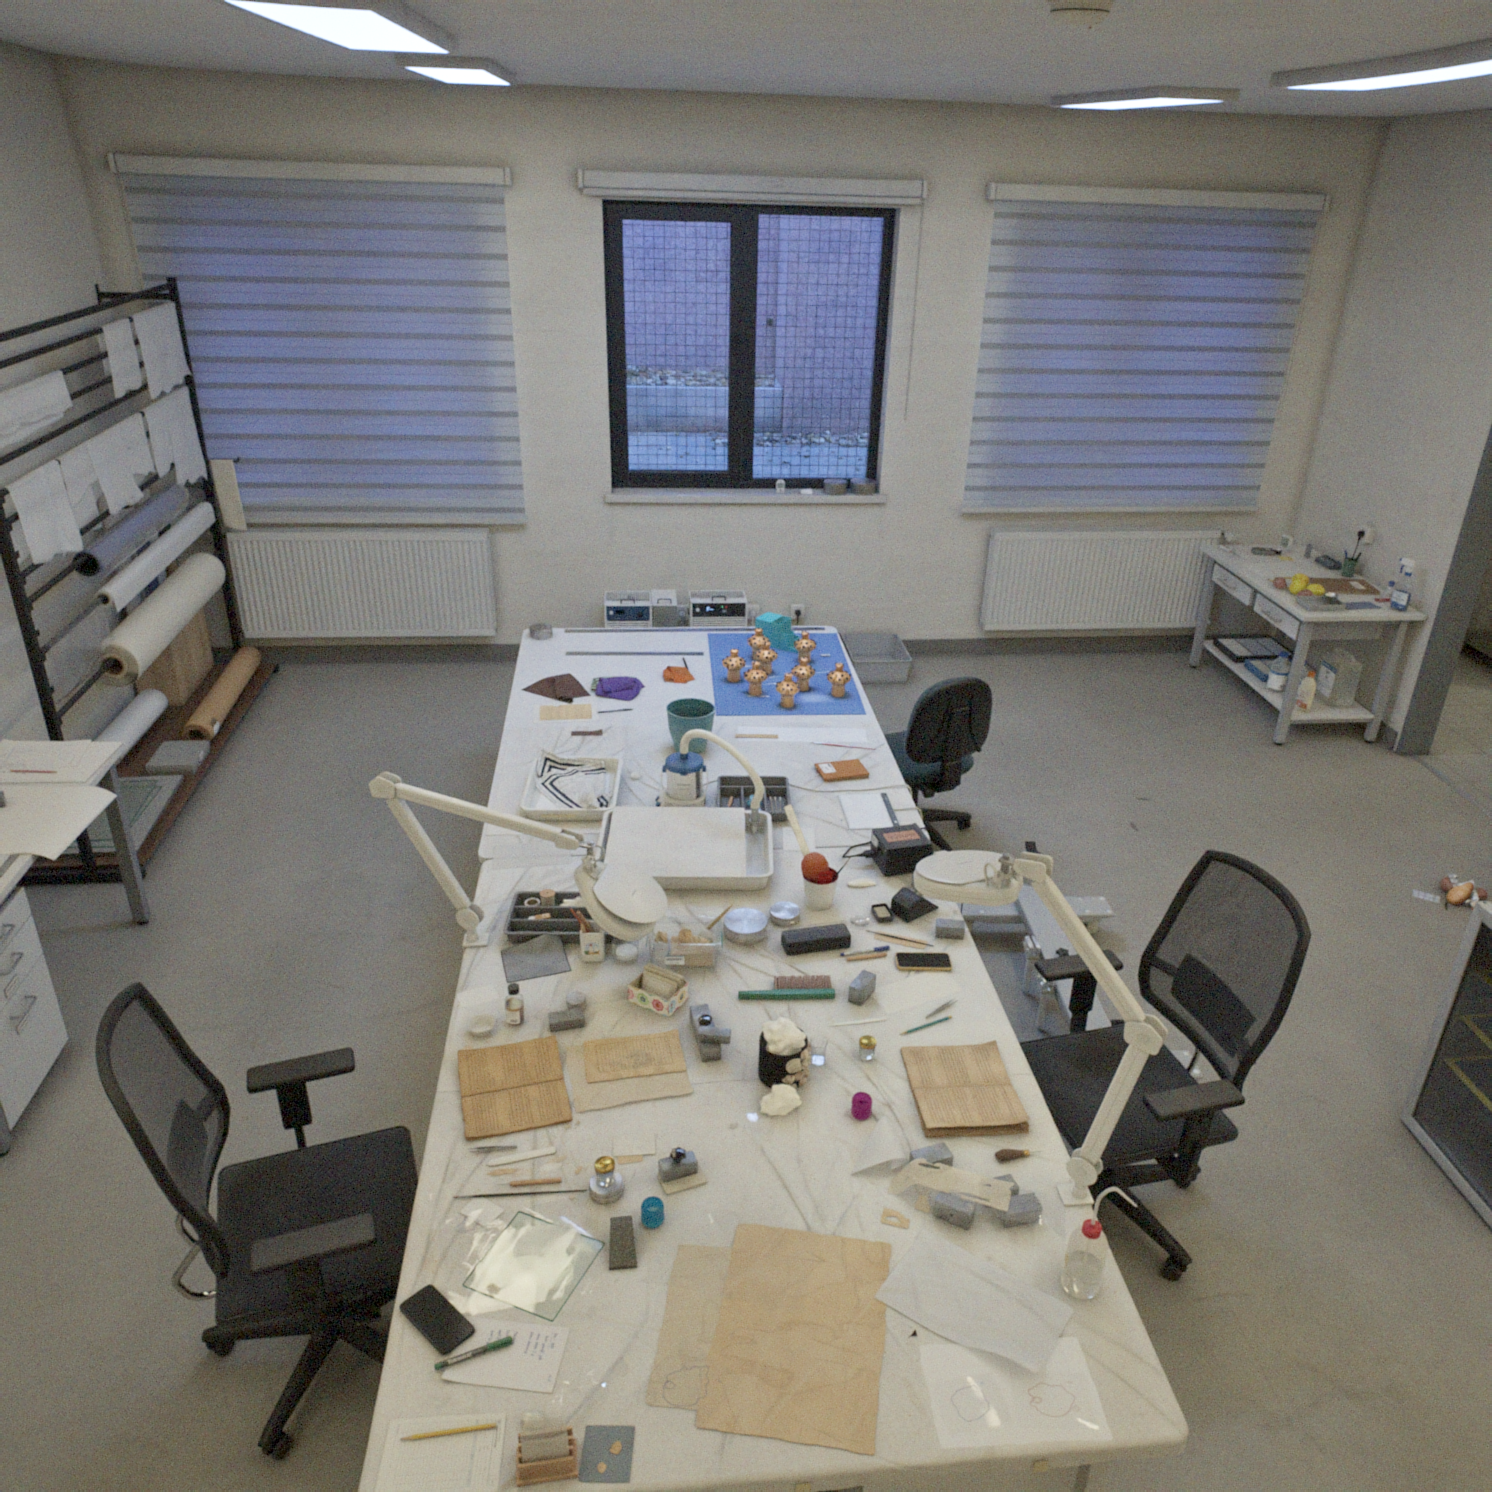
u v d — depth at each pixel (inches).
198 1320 121.72
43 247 209.88
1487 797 232.16
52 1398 114.65
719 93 232.06
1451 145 229.15
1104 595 283.42
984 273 252.40
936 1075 113.94
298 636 265.95
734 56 138.86
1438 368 233.21
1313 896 198.85
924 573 280.90
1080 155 244.17
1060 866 204.71
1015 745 246.45
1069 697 269.35
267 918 184.33
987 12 87.03
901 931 135.43
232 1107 148.46
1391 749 249.99
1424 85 155.62
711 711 174.24
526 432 256.52
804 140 237.38
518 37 122.69
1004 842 211.27
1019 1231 98.33
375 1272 106.24
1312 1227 136.67
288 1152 118.62
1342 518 266.09
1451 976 141.89
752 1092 111.74
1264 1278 130.20
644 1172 102.73
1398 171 244.18
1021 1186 102.64
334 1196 113.22
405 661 275.67
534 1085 111.27
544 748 173.80
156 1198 135.41
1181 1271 129.30
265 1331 116.85
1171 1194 140.52
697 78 188.09
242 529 252.98
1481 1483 112.05
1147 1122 125.02
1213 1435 113.96
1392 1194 141.41
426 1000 167.93
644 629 217.87
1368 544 256.89
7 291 197.36
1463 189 225.84
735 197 238.13
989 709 194.02
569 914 135.29
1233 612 294.57
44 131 213.19
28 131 207.87
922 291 252.63
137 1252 128.85
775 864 147.33
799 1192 101.27
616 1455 80.38
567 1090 111.31
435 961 175.90
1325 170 250.69
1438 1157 145.08
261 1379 116.17
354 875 195.70
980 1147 106.51
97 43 174.88
